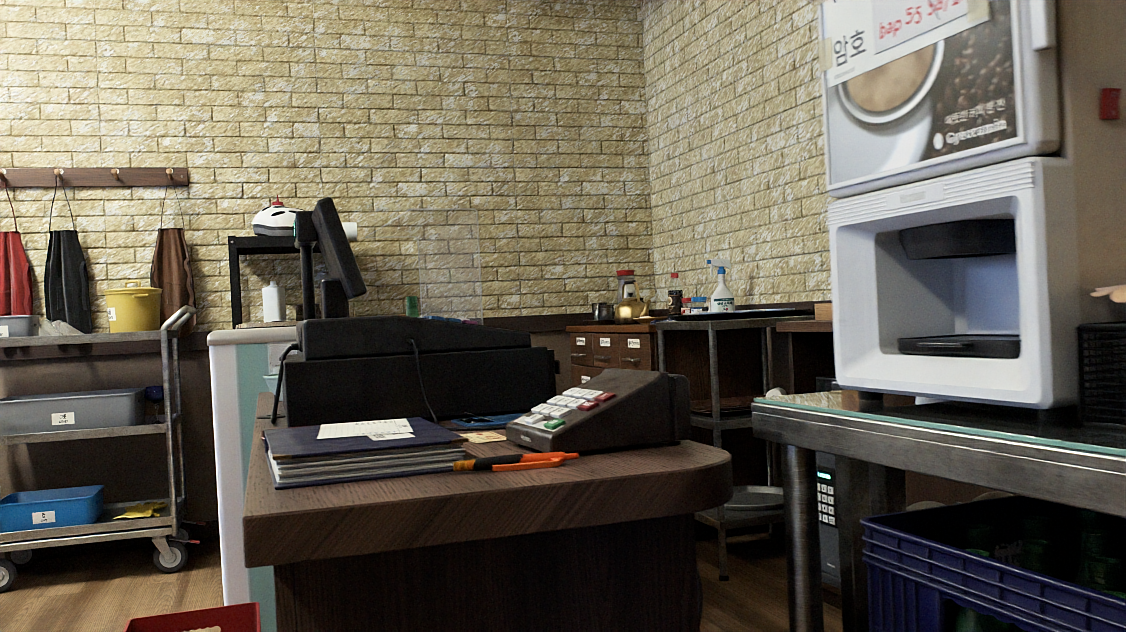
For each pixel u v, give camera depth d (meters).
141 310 3.609
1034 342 0.720
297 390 1.370
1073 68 0.722
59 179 3.819
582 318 4.531
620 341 3.829
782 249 3.510
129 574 3.504
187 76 3.999
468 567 0.921
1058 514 0.974
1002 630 0.919
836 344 0.973
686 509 0.897
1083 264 0.724
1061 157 0.724
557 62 4.521
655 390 1.039
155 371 3.952
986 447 0.706
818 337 2.866
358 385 1.397
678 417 1.051
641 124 4.664
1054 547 0.972
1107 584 0.967
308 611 0.873
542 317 4.468
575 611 0.955
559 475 0.896
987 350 0.811
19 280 3.742
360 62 4.228
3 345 3.294
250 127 4.078
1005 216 0.816
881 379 0.904
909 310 0.954
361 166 4.229
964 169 0.795
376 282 4.245
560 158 4.523
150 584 3.350
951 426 0.746
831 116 0.960
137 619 2.195
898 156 0.862
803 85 3.330
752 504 3.278
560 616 0.950
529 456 0.949
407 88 4.294
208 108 4.024
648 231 4.666
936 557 0.795
